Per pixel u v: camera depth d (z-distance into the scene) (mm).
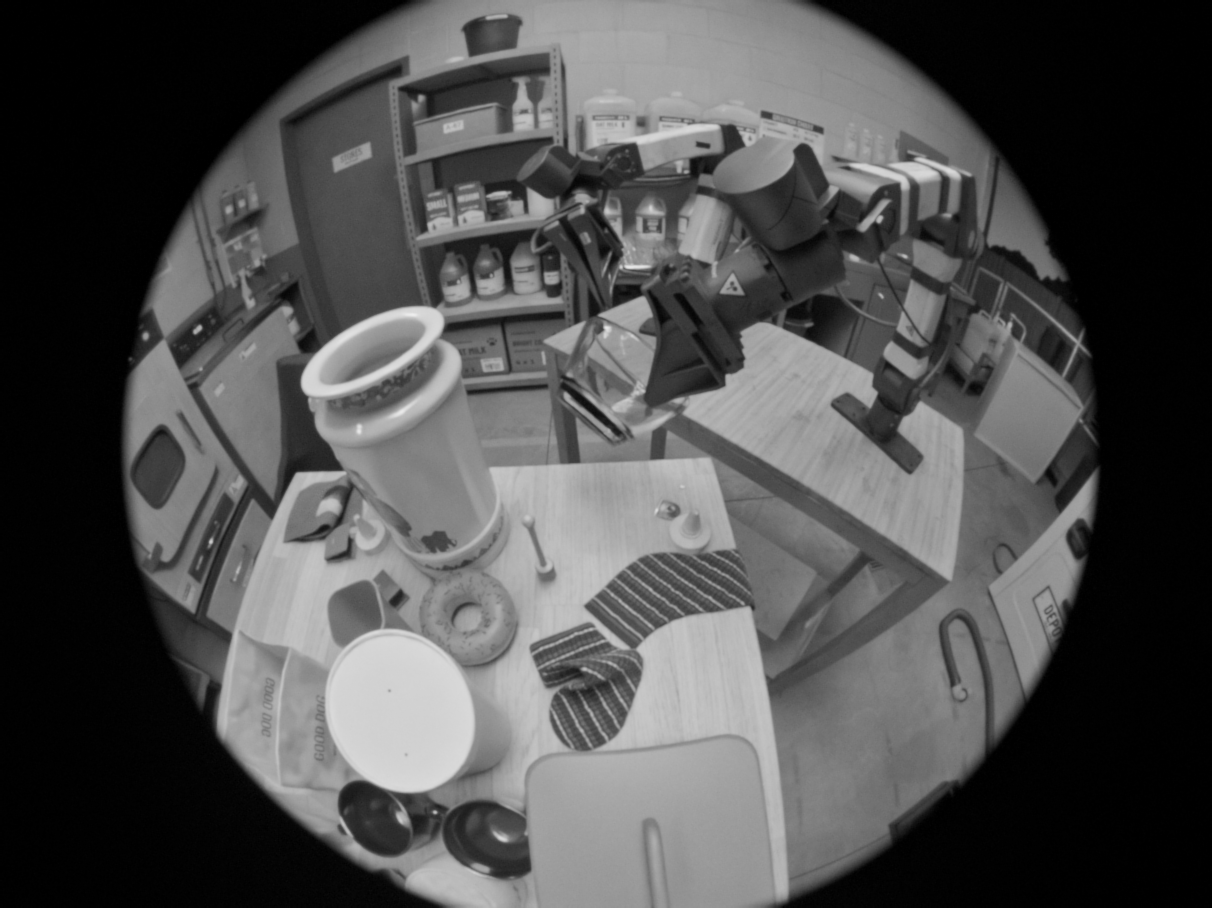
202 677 580
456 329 1813
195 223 774
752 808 154
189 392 729
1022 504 1308
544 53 903
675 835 146
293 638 302
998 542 1176
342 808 132
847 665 969
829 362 701
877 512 430
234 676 142
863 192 178
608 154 398
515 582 390
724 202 547
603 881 117
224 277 1202
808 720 856
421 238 1398
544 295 1780
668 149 438
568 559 412
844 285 1471
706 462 512
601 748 262
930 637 956
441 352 292
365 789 167
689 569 394
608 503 467
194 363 855
